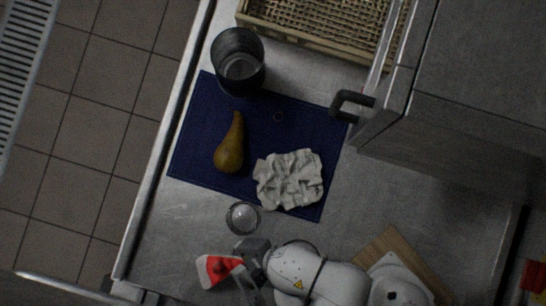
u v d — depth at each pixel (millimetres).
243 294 1614
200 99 1780
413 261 1742
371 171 1771
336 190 1769
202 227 1766
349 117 1229
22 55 2677
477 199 1767
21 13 2681
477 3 902
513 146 892
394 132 1044
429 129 931
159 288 1758
